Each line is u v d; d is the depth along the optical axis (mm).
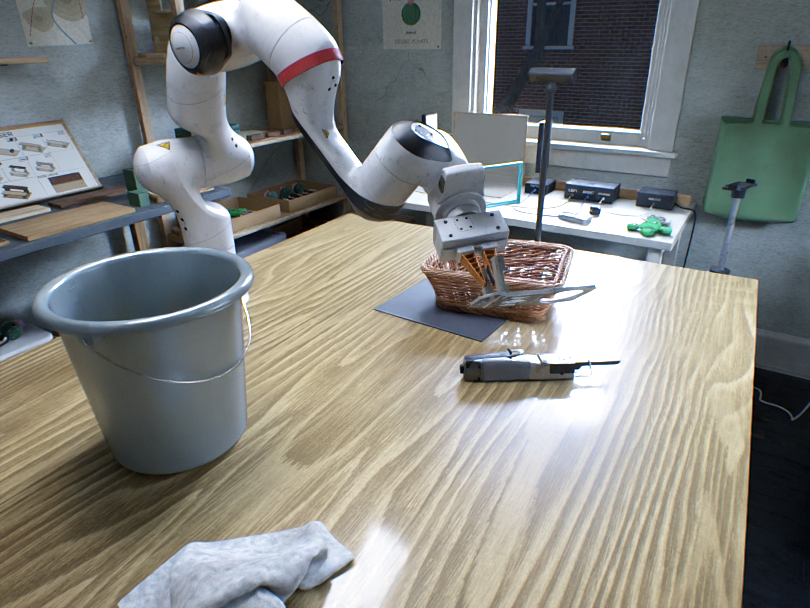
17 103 2257
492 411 957
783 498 1900
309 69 887
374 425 926
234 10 929
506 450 866
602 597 635
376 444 883
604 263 1576
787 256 2448
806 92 2204
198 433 801
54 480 815
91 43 2447
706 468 823
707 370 1065
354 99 3331
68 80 2402
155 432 772
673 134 2494
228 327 785
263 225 2979
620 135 2671
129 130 2684
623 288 1418
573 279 1474
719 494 775
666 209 2427
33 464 847
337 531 726
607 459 844
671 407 960
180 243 3071
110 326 667
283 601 623
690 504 760
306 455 861
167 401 753
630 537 711
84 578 664
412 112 3161
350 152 981
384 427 921
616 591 641
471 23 2786
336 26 3127
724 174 2359
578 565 674
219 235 1266
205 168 1198
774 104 2274
